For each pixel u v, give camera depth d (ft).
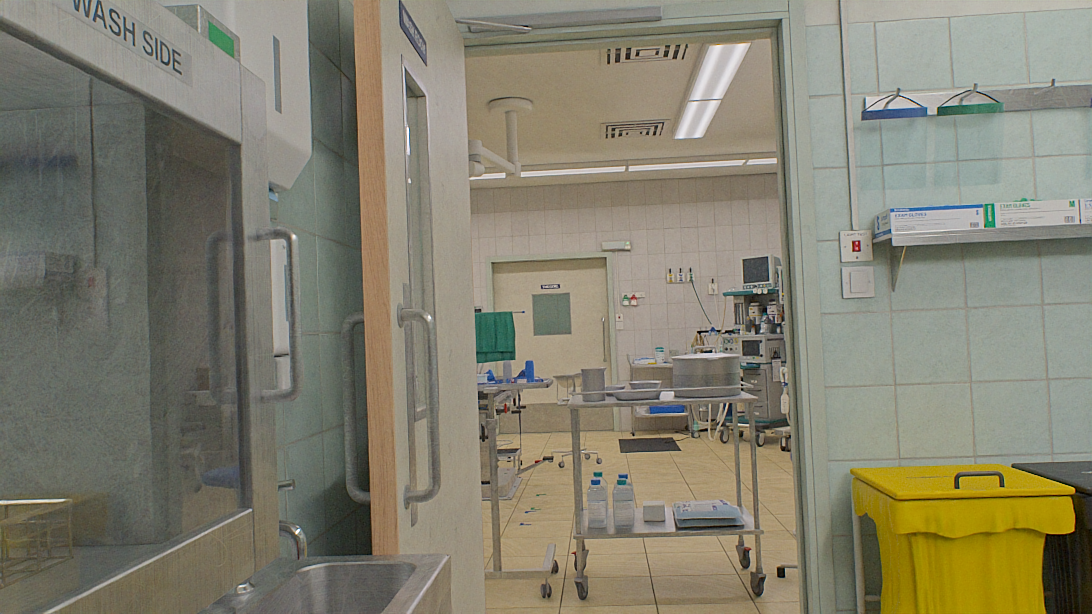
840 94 7.607
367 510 6.528
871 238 7.517
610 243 32.572
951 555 6.260
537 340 33.354
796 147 7.574
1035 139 7.480
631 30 7.763
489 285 32.972
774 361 27.161
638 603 11.949
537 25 7.679
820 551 7.445
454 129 7.042
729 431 31.119
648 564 13.960
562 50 8.231
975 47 7.539
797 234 7.547
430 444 4.769
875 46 7.602
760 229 32.411
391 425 4.587
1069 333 7.408
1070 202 6.991
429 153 5.889
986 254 7.475
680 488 20.417
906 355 7.492
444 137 6.550
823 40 7.628
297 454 5.102
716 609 11.555
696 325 32.449
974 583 6.264
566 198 32.928
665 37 7.888
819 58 7.625
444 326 6.200
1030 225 7.005
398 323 4.783
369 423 4.595
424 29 5.940
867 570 7.453
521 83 19.541
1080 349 7.398
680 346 32.462
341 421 5.980
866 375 7.508
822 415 7.482
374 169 4.639
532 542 15.717
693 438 29.594
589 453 24.807
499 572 12.299
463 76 7.673
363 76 4.660
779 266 27.936
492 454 12.366
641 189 32.753
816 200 7.586
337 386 5.926
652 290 32.600
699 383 12.308
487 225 33.093
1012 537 6.247
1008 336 7.441
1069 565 6.606
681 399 12.160
